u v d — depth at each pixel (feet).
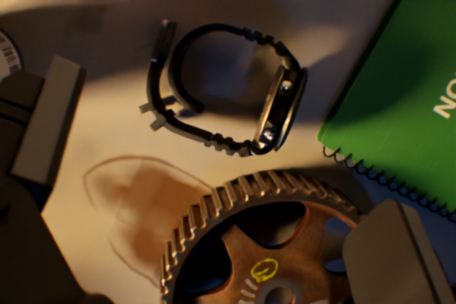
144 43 1.035
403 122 1.101
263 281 1.080
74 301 0.218
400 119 1.099
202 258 1.165
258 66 1.074
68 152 1.070
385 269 0.428
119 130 1.072
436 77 1.085
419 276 0.394
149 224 1.129
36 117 0.301
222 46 1.055
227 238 1.068
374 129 1.097
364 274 0.448
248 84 1.080
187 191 1.121
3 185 0.253
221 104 1.084
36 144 0.287
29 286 0.224
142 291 1.169
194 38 0.976
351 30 1.078
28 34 1.004
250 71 1.074
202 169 1.114
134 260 1.146
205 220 1.024
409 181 1.137
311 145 1.131
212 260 1.169
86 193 1.097
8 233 0.237
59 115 0.312
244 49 1.061
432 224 1.216
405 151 1.118
